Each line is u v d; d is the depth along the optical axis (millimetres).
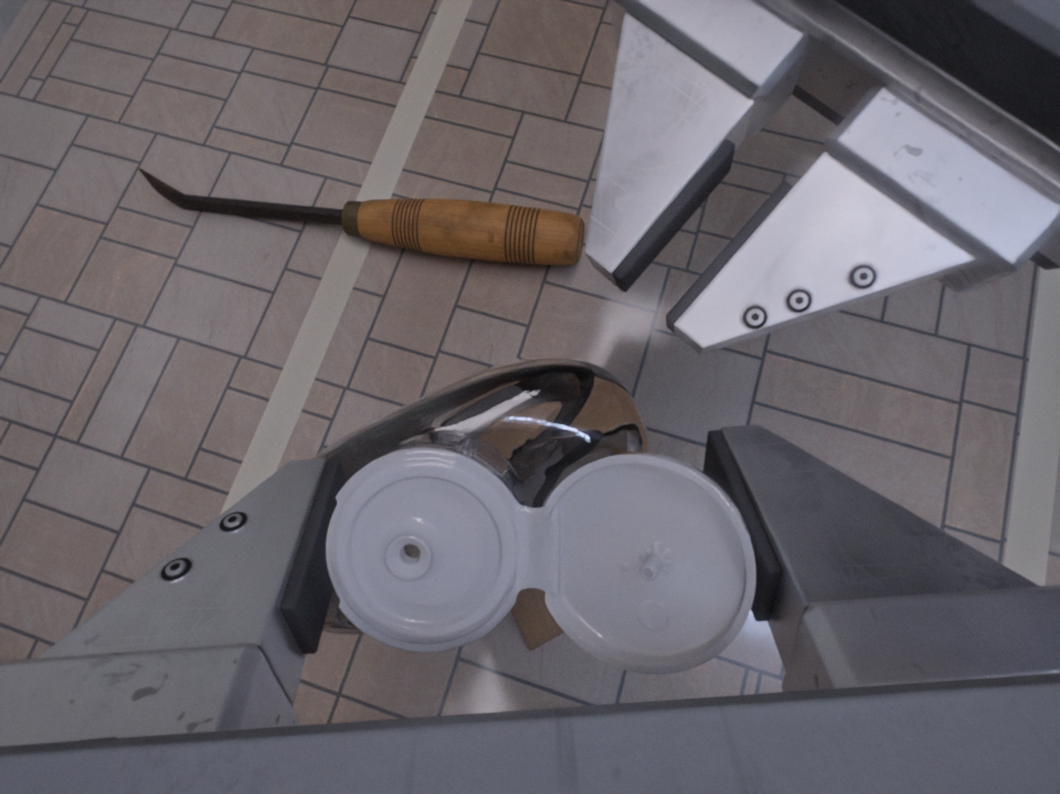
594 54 386
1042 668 60
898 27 88
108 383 342
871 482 310
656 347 334
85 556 318
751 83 95
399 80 387
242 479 325
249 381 339
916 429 316
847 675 61
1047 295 332
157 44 403
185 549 84
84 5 415
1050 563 297
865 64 92
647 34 100
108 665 68
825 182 93
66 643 73
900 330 331
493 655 297
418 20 399
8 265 365
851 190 93
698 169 99
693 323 98
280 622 77
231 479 325
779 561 76
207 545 84
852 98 100
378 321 345
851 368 326
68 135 387
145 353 346
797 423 320
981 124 88
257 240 362
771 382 326
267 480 94
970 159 87
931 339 329
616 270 102
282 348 343
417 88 385
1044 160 86
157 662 68
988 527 302
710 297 98
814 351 330
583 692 291
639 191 100
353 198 367
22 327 354
